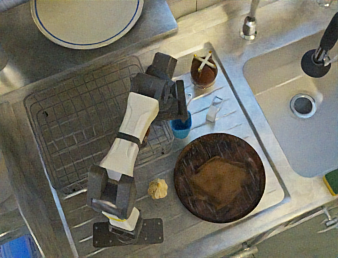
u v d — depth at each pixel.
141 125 0.999
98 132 1.478
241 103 1.499
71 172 1.412
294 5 1.618
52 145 1.465
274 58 1.623
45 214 1.349
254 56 1.553
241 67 1.540
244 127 1.477
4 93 0.958
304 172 1.729
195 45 1.570
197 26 1.553
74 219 1.387
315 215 2.073
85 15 1.012
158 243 1.352
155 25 1.007
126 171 0.953
